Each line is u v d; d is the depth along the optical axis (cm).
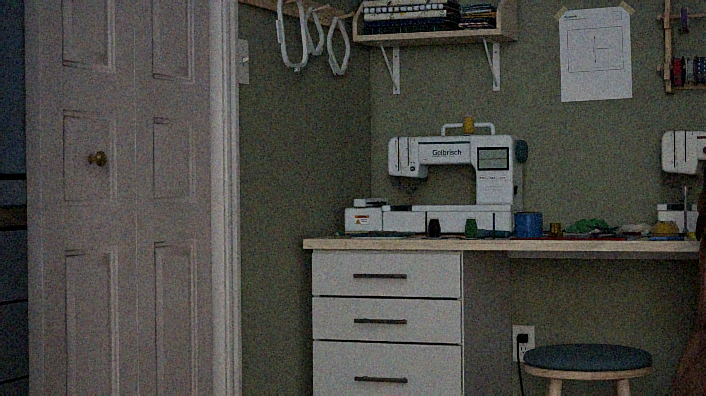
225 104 340.5
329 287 383.4
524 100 424.9
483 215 395.2
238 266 344.5
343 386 382.3
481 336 389.3
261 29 362.3
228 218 341.0
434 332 372.9
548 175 422.6
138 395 306.0
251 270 355.5
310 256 393.6
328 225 407.1
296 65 384.7
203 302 336.3
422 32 413.6
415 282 374.6
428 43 430.0
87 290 286.4
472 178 431.0
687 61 398.1
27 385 295.0
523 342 422.3
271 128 368.1
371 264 378.9
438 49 434.3
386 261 377.4
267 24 366.0
